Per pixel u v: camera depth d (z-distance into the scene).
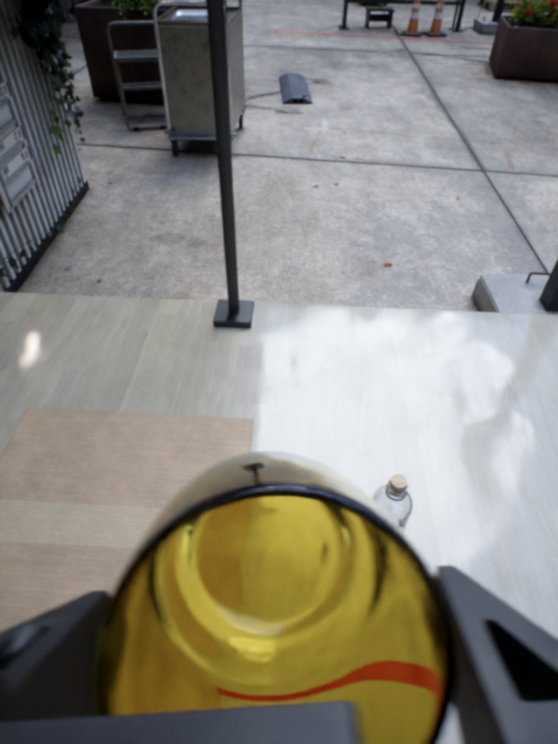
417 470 0.587
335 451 0.605
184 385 0.683
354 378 0.698
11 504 0.541
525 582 0.492
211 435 0.615
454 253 2.551
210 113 3.265
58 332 0.761
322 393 0.676
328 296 2.258
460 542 0.522
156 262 2.445
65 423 0.625
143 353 0.729
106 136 3.712
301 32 6.730
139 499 0.548
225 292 2.268
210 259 2.472
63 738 0.067
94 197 2.960
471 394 0.679
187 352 0.732
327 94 4.599
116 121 3.962
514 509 0.551
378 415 0.649
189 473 0.574
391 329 0.779
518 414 0.654
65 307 0.808
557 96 4.679
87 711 0.107
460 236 2.682
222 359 0.723
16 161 2.127
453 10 8.337
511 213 2.891
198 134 3.363
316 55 5.748
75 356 0.722
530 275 2.110
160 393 0.671
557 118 4.194
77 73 5.015
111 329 0.769
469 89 4.802
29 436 0.609
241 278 2.353
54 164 2.589
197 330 0.770
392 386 0.688
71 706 0.100
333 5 8.519
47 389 0.674
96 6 4.128
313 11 8.024
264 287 2.302
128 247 2.545
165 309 0.808
